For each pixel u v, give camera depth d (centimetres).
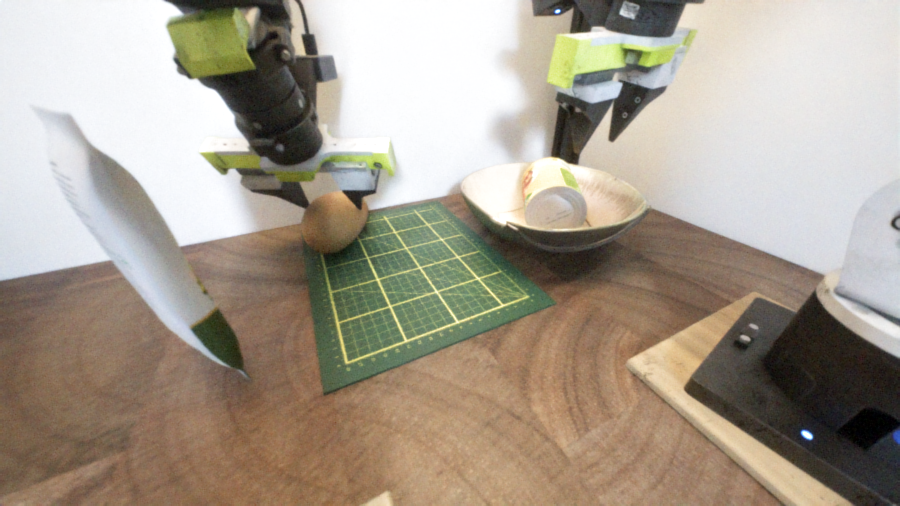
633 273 34.8
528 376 23.6
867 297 16.0
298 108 25.6
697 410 20.3
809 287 32.4
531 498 17.0
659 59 25.4
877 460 16.3
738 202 39.5
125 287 33.6
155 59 32.0
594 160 57.5
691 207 44.6
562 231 29.7
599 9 27.3
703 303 30.4
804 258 35.3
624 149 51.6
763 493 17.1
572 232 29.9
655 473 18.0
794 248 35.8
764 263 36.2
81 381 23.7
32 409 21.8
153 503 17.0
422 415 21.1
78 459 19.0
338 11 36.6
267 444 19.6
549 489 17.4
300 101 25.8
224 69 20.0
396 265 36.2
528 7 46.1
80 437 20.1
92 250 37.2
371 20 38.4
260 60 21.0
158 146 35.3
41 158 31.8
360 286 32.9
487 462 18.6
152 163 35.8
